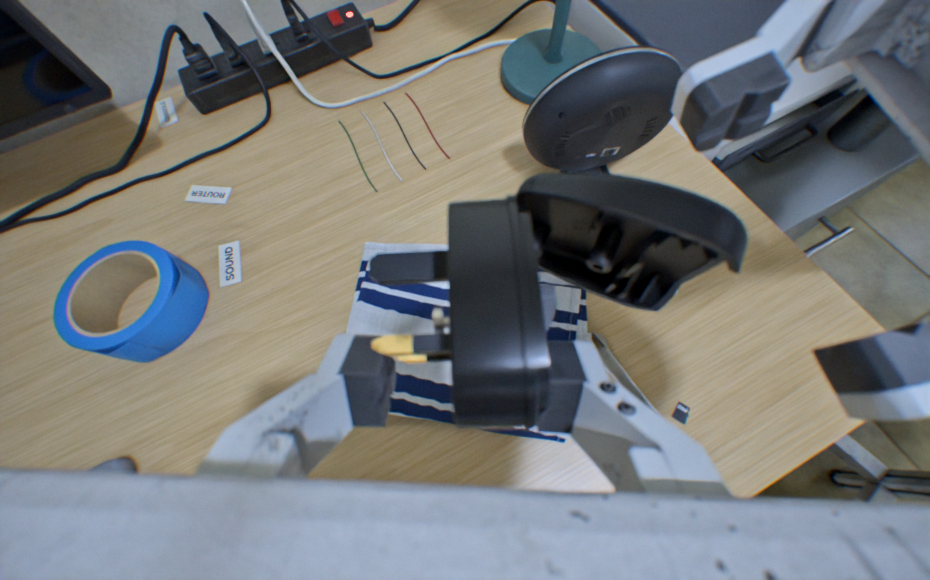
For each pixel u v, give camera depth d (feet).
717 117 0.297
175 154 1.498
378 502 0.172
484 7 1.734
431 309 1.151
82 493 0.174
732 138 0.332
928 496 2.365
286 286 1.242
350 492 0.177
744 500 0.177
